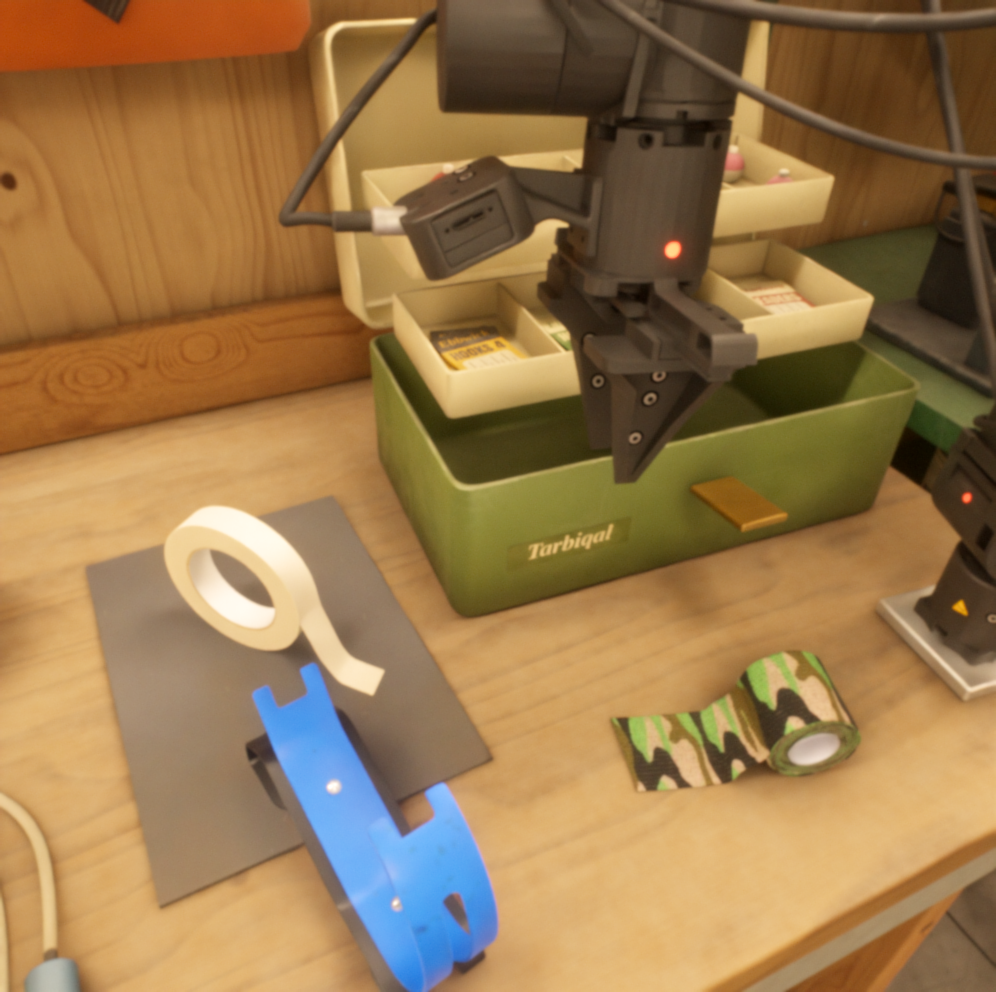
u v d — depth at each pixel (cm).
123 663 52.7
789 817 45.5
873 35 86.8
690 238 32.6
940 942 127.3
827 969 88.0
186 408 75.4
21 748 48.2
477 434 73.3
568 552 55.8
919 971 123.9
